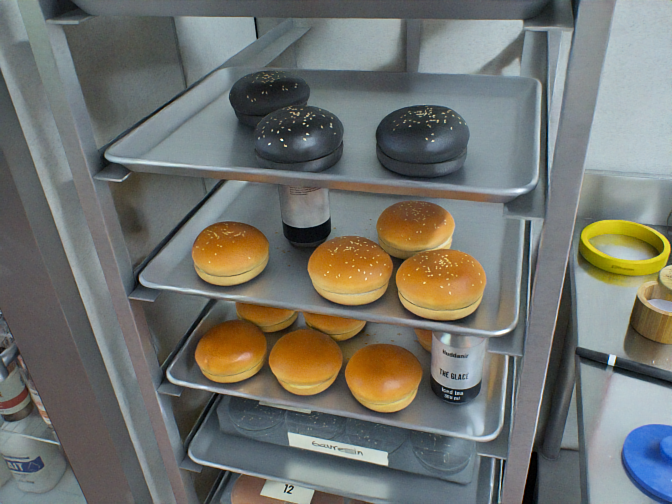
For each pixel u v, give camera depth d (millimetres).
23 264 743
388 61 1194
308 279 769
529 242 796
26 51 670
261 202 947
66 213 760
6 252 740
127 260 753
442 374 768
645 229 1140
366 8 502
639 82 1087
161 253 798
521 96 796
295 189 770
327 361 811
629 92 1101
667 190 1152
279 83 737
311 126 619
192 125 782
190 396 1135
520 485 743
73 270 784
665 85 1078
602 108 1129
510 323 646
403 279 685
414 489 886
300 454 948
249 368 842
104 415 880
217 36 1081
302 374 802
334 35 1196
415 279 674
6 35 642
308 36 1212
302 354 817
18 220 703
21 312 797
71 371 838
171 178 986
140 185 906
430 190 575
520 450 710
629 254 1117
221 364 826
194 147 722
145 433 997
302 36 1215
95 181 678
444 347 743
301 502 989
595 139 1163
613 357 880
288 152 610
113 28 807
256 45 1043
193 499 1005
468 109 777
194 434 981
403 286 683
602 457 756
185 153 709
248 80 747
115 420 908
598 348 917
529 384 653
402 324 677
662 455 737
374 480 902
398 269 709
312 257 729
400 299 706
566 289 1358
